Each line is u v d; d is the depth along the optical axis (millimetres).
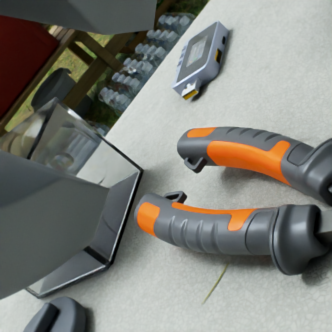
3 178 130
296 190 338
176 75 506
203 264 358
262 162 332
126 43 3154
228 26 522
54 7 125
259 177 369
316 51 405
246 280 324
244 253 314
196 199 403
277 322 292
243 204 365
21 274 129
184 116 482
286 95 399
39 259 134
